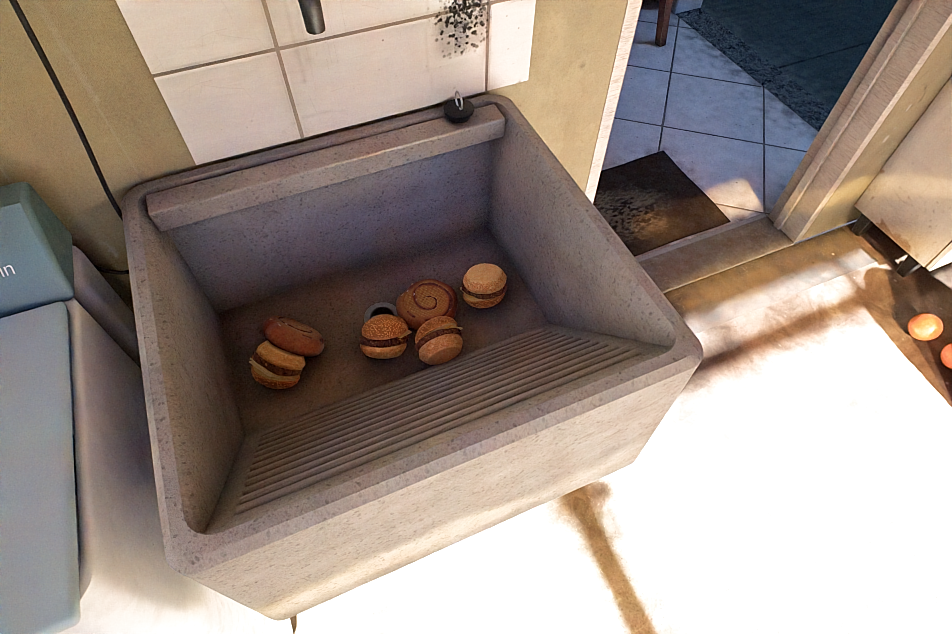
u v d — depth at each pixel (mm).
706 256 1860
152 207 774
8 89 660
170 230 849
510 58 896
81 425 615
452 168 982
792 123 2262
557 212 829
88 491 577
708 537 1365
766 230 1927
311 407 915
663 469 1459
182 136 780
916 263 1756
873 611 1277
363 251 1049
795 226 1872
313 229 960
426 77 862
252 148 835
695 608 1278
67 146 735
